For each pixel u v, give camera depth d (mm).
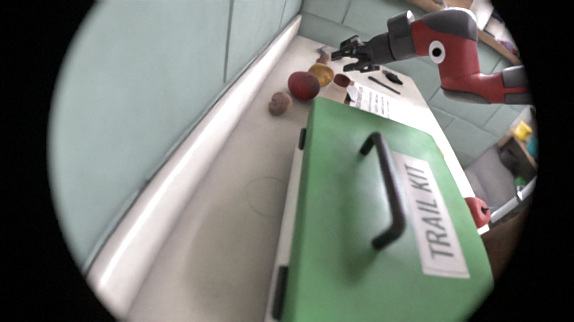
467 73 396
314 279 149
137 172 188
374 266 168
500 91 365
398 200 172
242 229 291
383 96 733
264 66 509
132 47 134
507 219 877
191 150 251
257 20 396
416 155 300
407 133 337
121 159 160
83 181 125
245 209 313
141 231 184
